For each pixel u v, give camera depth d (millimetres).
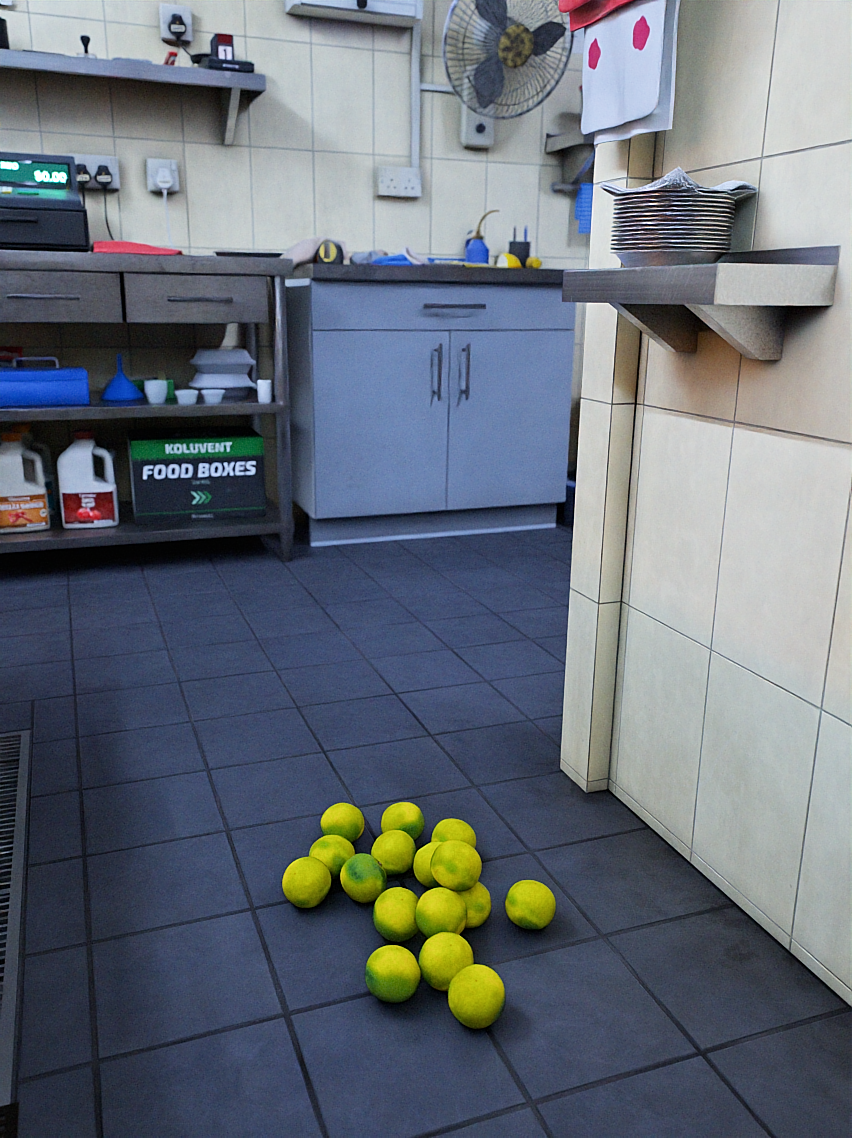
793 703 1131
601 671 1490
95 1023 1052
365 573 2753
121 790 1537
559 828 1441
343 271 2756
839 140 997
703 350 1231
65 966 1138
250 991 1099
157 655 2109
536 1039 1034
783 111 1068
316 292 2774
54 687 1933
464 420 3039
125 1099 953
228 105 2809
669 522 1332
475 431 3062
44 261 2414
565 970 1139
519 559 2914
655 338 1232
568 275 1239
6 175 2569
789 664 1131
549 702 1887
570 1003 1087
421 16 2935
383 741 1714
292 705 1860
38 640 2192
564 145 3186
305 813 1474
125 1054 1010
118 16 2765
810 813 1121
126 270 2484
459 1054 1012
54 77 2750
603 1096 962
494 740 1723
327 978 1121
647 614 1404
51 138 2785
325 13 2895
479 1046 1023
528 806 1502
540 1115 941
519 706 1867
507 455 3124
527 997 1095
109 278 2481
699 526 1270
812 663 1096
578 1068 996
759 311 1073
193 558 2883
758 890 1222
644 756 1445
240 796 1522
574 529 1504
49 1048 1016
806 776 1121
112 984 1109
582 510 1476
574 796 1534
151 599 2498
